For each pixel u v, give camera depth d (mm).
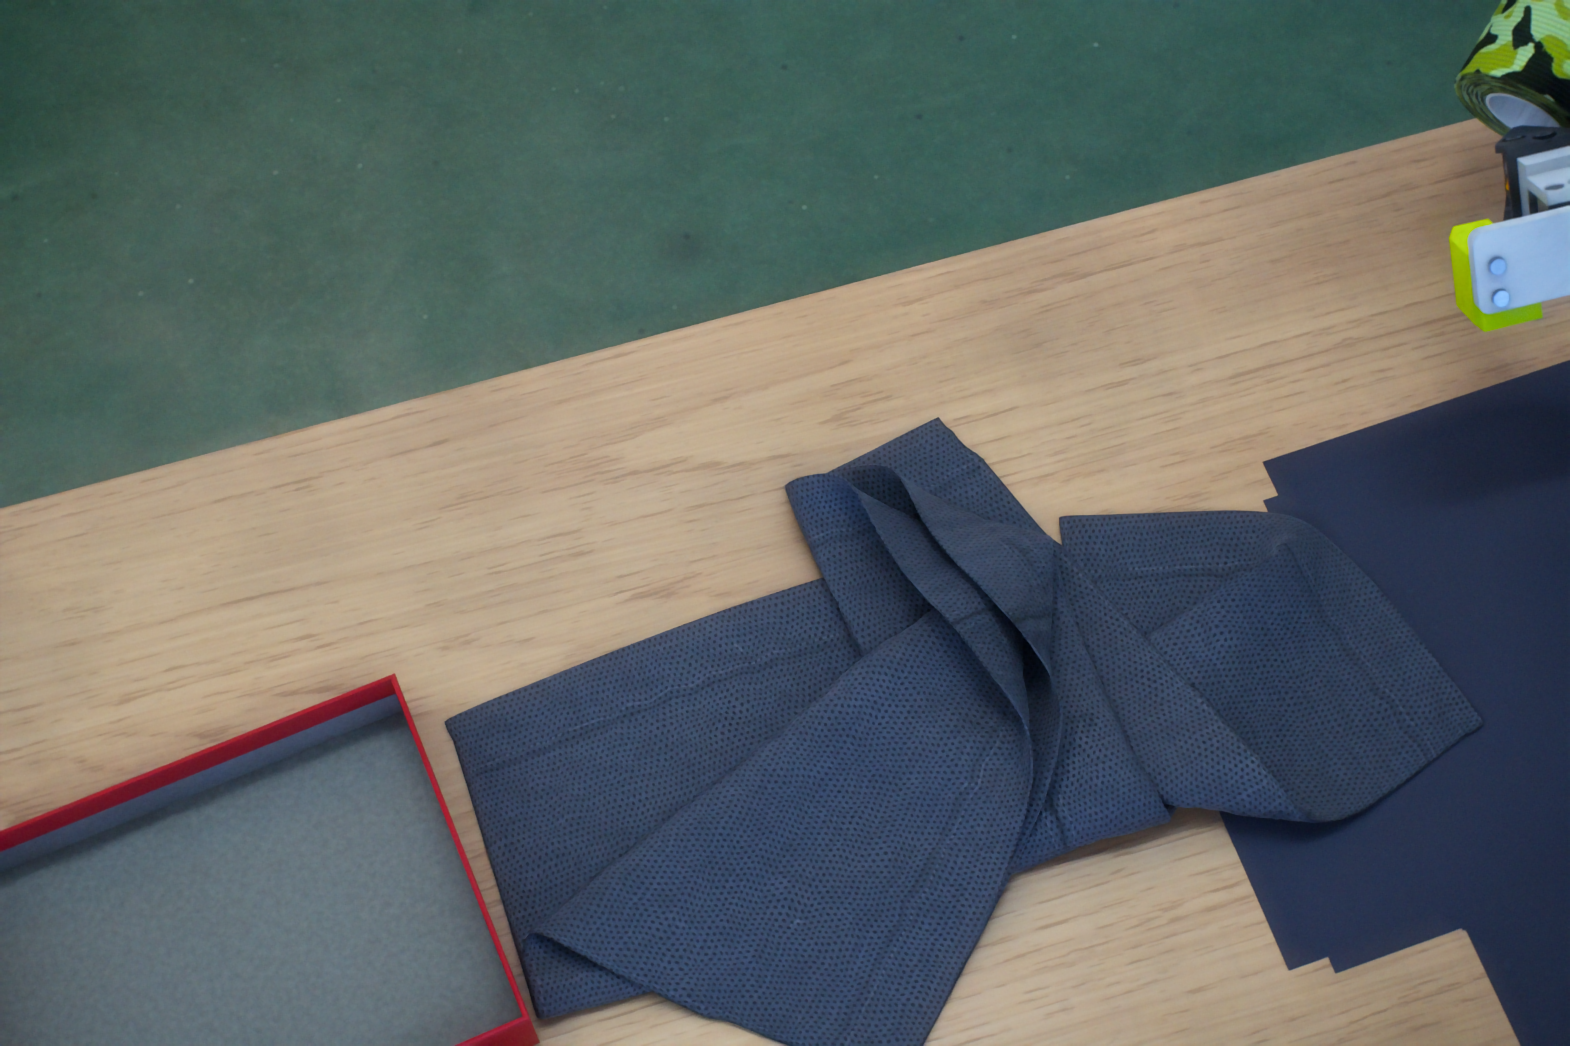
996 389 952
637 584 921
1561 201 844
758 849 868
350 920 869
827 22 1775
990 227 1705
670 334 964
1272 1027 852
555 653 911
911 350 959
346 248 1704
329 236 1708
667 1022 855
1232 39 1765
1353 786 883
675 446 944
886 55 1763
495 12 1781
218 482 940
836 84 1753
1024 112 1742
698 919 860
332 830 882
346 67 1764
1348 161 992
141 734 900
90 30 1779
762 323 965
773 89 1752
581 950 851
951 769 875
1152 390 951
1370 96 1744
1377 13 1773
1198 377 953
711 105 1748
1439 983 858
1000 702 884
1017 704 864
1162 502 932
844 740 880
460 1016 855
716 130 1739
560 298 1686
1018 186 1718
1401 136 1731
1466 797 884
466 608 918
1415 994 856
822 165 1727
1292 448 941
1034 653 896
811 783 876
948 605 880
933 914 863
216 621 917
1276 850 877
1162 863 876
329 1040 852
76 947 866
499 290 1689
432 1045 851
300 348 1673
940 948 861
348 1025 854
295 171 1729
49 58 1770
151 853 879
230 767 881
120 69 1765
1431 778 887
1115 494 934
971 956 863
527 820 883
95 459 1641
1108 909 870
